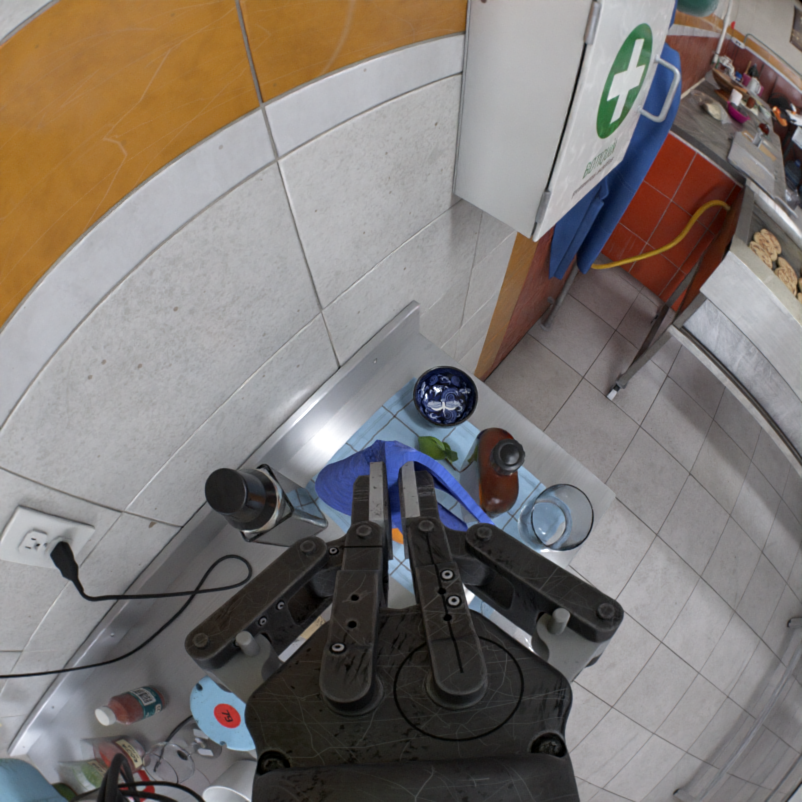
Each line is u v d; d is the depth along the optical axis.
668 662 1.191
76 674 0.413
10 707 0.273
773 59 1.329
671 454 1.515
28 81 0.073
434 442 0.578
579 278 1.838
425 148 0.372
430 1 0.211
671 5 0.210
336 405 0.607
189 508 0.482
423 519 0.139
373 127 0.299
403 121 0.318
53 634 0.343
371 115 0.286
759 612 1.202
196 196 0.225
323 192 0.317
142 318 0.256
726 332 0.980
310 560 0.125
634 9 0.183
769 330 0.797
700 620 1.242
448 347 0.929
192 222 0.239
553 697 0.078
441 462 0.598
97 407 0.264
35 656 0.318
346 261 0.416
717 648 1.177
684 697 1.111
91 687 0.449
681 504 1.435
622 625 1.277
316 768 0.052
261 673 0.095
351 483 0.243
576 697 1.183
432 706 0.081
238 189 0.249
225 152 0.217
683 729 1.041
